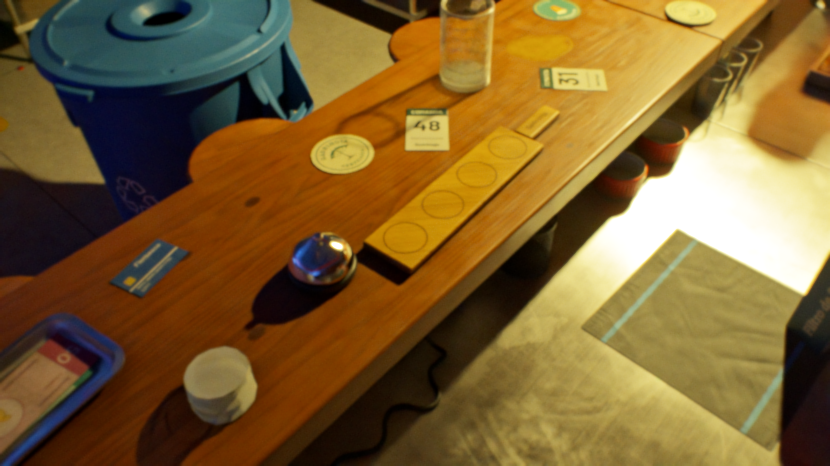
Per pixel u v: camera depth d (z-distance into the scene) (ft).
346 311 2.630
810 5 5.619
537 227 3.132
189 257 2.847
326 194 3.123
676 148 4.040
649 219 3.786
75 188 8.699
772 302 3.344
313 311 2.632
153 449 2.222
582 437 2.842
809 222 3.753
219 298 2.684
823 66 4.738
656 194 3.936
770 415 2.898
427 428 2.882
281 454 2.273
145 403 2.347
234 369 2.444
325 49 11.144
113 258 2.848
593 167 3.344
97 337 2.479
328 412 2.392
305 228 2.964
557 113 3.500
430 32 6.486
